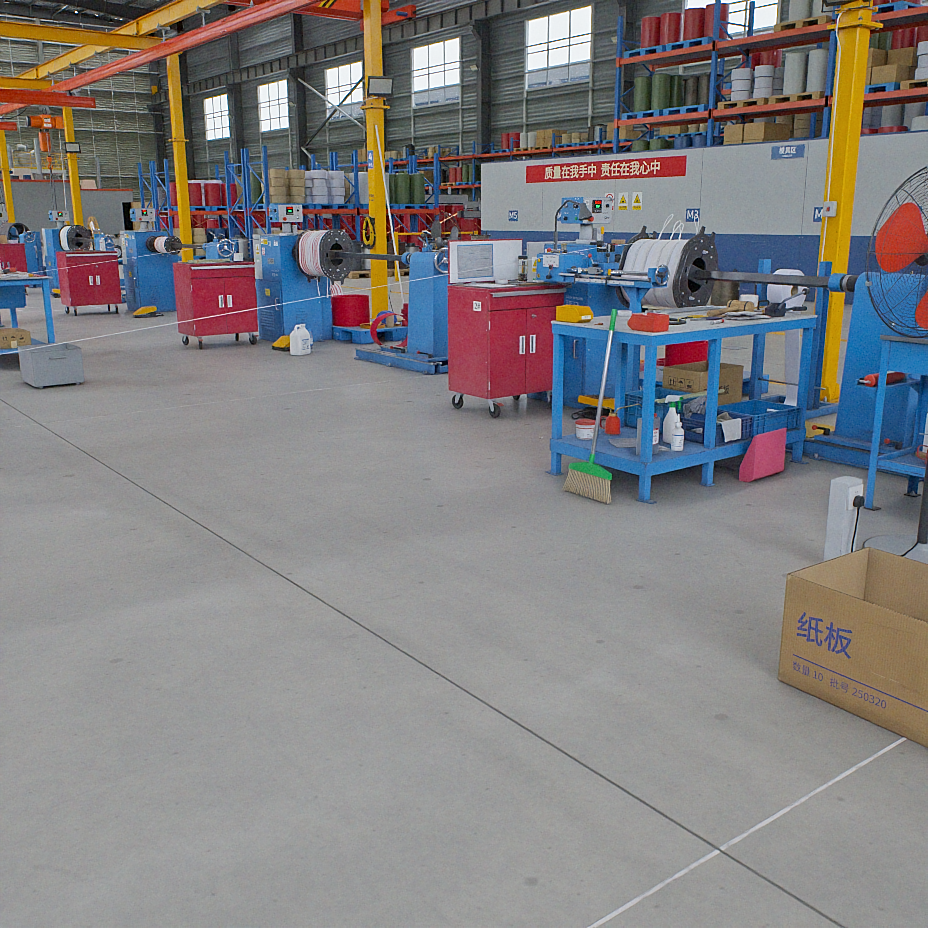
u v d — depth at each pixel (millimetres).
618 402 5219
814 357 6325
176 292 10017
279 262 10026
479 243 6620
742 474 4892
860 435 5200
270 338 10477
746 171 15537
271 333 10411
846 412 5250
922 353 4115
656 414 4649
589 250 6436
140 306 13612
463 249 6547
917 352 4131
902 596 2869
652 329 4343
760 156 15289
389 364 8684
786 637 2755
